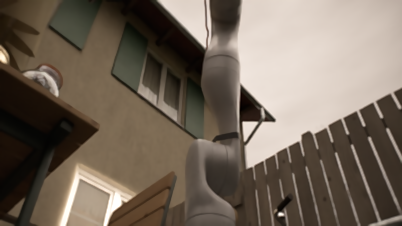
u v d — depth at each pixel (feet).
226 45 2.292
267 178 8.073
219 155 1.883
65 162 10.761
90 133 2.464
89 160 11.538
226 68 2.173
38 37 3.869
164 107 17.624
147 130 14.699
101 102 13.238
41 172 2.233
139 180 12.979
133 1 16.696
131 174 12.789
